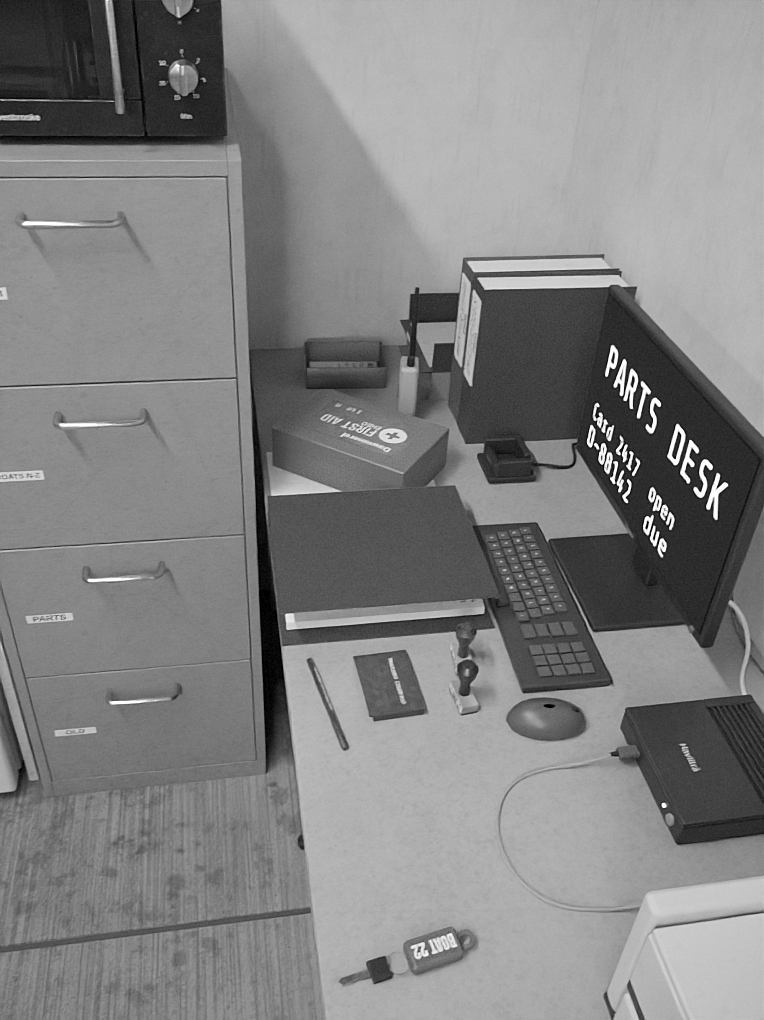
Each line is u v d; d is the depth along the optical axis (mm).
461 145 1896
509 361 1686
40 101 1220
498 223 2009
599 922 996
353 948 959
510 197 1979
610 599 1412
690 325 1501
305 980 1663
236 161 1246
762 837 1092
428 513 1481
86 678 1765
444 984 933
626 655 1331
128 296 1332
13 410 1408
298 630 1337
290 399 1890
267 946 1711
